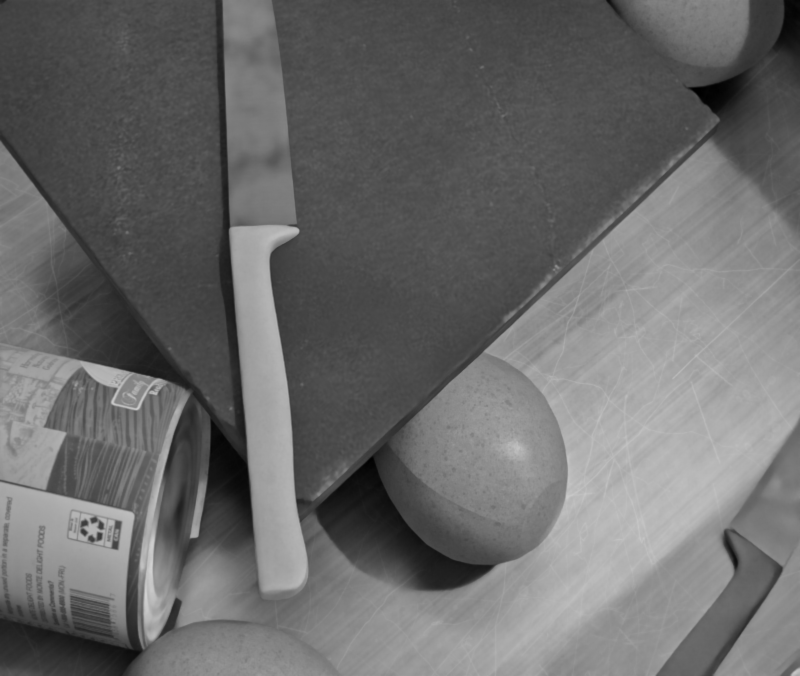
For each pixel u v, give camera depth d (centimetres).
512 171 52.7
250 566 53.1
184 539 52.4
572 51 55.0
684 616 52.7
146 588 47.7
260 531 46.2
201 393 48.7
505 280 50.9
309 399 48.8
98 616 47.4
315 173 52.3
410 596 52.8
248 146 52.1
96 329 56.9
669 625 52.5
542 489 49.3
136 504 46.3
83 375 48.7
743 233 59.2
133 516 46.2
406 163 52.7
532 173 52.7
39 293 57.5
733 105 61.8
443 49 54.7
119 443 46.9
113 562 46.4
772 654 52.2
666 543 53.8
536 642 52.2
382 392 49.0
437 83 54.1
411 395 49.0
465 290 50.7
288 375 49.1
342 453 48.1
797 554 53.7
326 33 54.8
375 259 51.0
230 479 54.5
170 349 49.3
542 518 49.6
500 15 55.5
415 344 49.8
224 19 54.3
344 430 48.4
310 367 49.2
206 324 49.7
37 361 49.1
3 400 47.4
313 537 53.6
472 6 55.6
